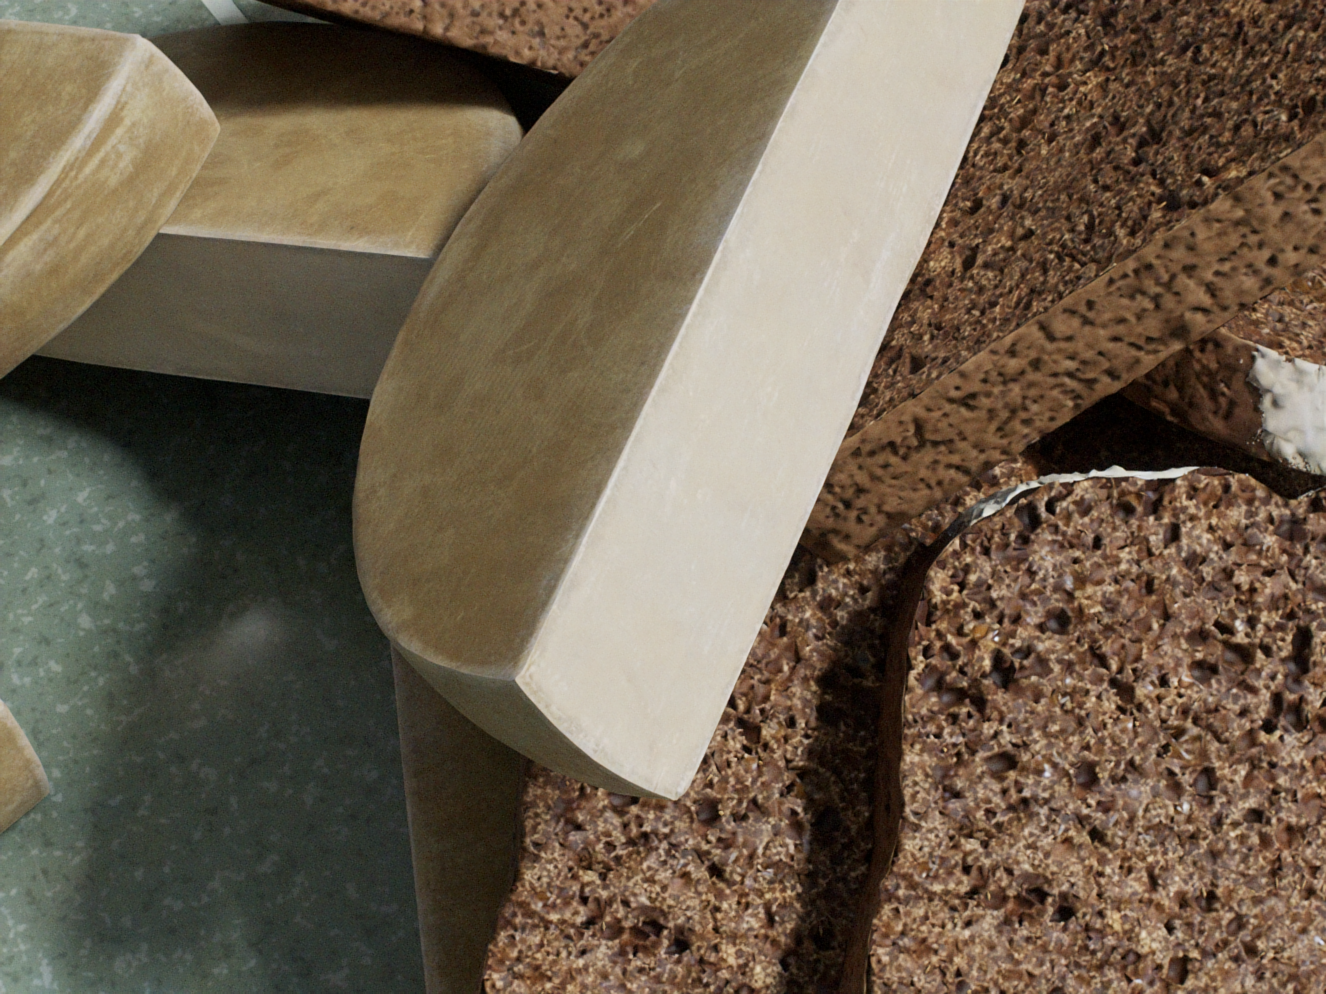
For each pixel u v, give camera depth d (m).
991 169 0.361
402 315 0.409
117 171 0.407
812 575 0.374
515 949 0.355
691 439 0.331
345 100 0.444
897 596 0.373
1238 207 0.326
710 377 0.334
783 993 0.356
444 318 0.378
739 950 0.357
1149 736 0.352
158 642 0.441
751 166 0.343
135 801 0.424
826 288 0.348
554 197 0.377
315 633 0.442
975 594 0.356
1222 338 0.387
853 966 0.347
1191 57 0.345
